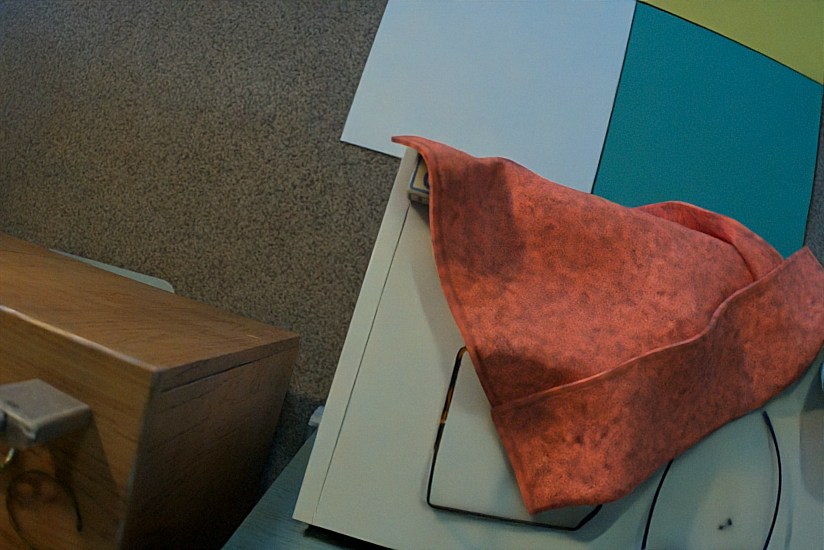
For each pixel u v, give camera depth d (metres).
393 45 1.216
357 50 1.221
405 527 0.578
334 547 0.584
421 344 0.583
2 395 0.341
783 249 1.200
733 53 1.214
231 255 1.208
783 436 0.579
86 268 0.970
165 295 0.976
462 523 0.578
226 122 1.217
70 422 0.374
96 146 1.217
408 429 0.581
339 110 1.217
